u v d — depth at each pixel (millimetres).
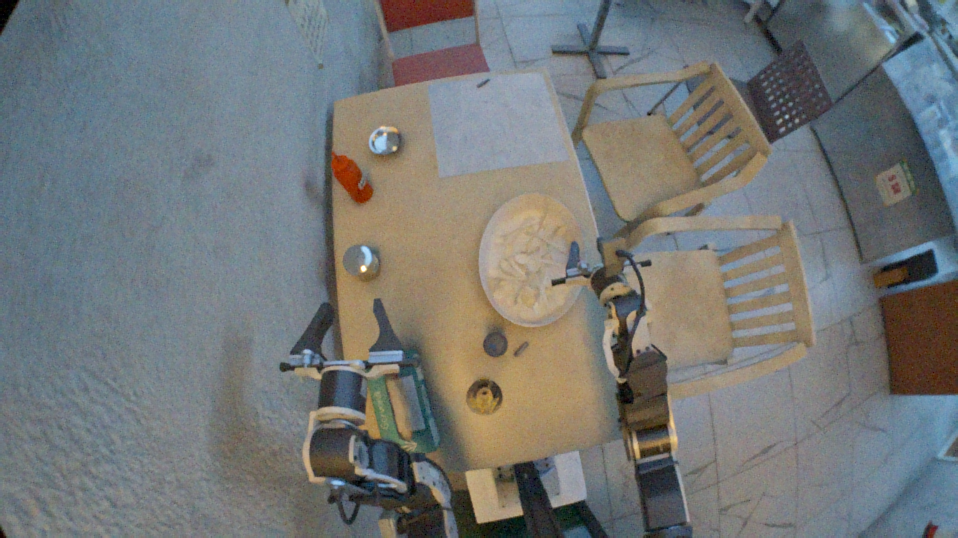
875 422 1454
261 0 544
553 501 1006
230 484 358
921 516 957
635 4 2066
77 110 178
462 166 926
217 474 341
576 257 609
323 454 311
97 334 213
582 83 1872
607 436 792
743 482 1425
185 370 338
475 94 977
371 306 850
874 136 1343
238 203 511
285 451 519
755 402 1513
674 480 435
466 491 1385
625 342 532
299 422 594
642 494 446
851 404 1489
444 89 981
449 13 1175
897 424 1437
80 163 194
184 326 352
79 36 151
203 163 415
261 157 594
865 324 1594
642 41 1973
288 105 717
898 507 1220
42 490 101
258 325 531
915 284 1438
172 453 278
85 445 166
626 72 1903
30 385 122
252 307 522
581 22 1993
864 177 1515
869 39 1136
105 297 230
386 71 1882
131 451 220
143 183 293
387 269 869
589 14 2016
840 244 1704
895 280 1456
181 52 334
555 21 1988
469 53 1340
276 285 614
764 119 1316
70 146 177
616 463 1464
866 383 1513
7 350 105
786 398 1513
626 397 511
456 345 834
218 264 444
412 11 1127
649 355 464
